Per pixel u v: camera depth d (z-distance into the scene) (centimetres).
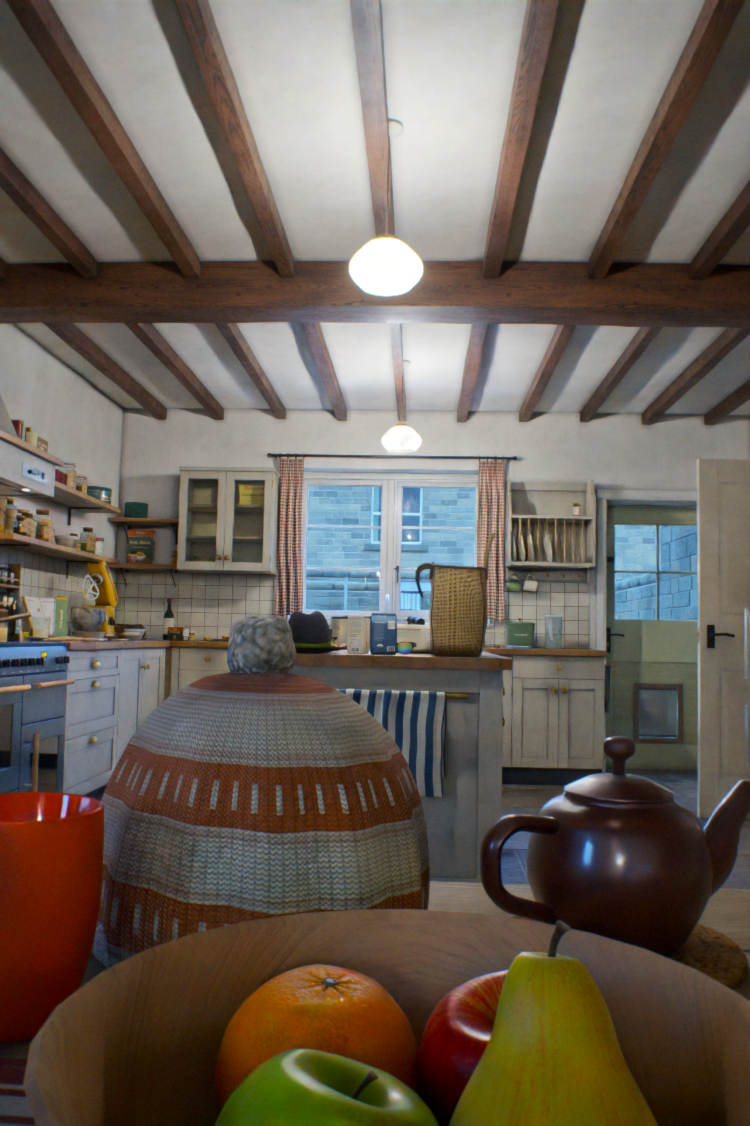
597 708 589.9
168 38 250.4
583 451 664.1
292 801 50.8
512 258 397.0
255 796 51.1
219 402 660.2
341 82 270.5
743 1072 29.4
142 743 59.6
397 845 53.0
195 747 54.8
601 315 405.6
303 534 687.5
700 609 494.2
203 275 406.2
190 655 605.2
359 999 31.9
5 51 256.1
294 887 48.9
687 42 245.4
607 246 363.5
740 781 66.4
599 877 55.9
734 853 63.8
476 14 238.2
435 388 610.9
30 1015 45.2
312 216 360.8
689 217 352.3
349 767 53.2
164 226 353.7
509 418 668.6
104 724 483.8
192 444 678.3
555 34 245.4
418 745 299.3
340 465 671.7
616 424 664.5
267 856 49.2
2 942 44.1
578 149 305.2
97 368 549.2
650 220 356.2
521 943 39.7
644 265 396.8
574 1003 25.6
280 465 666.7
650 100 275.0
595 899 55.9
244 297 403.9
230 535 638.9
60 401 562.4
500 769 301.8
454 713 304.7
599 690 590.8
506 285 399.0
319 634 317.3
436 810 302.4
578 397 624.5
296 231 374.8
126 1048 32.0
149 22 243.5
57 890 45.4
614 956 37.2
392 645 320.5
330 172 325.4
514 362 548.6
